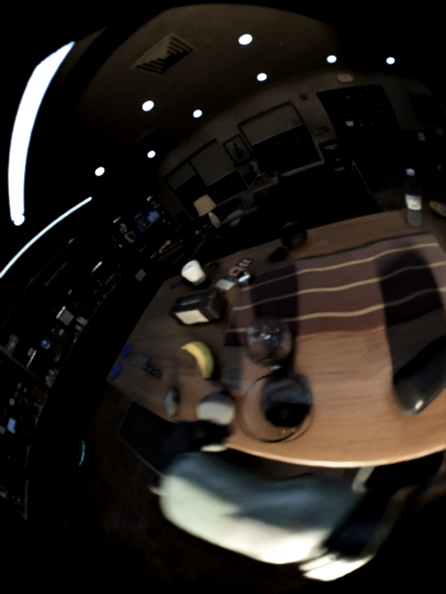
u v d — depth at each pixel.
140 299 3.516
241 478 0.066
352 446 0.173
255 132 2.727
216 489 0.060
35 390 1.490
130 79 0.545
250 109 2.251
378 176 2.210
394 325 0.254
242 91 1.757
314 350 0.344
